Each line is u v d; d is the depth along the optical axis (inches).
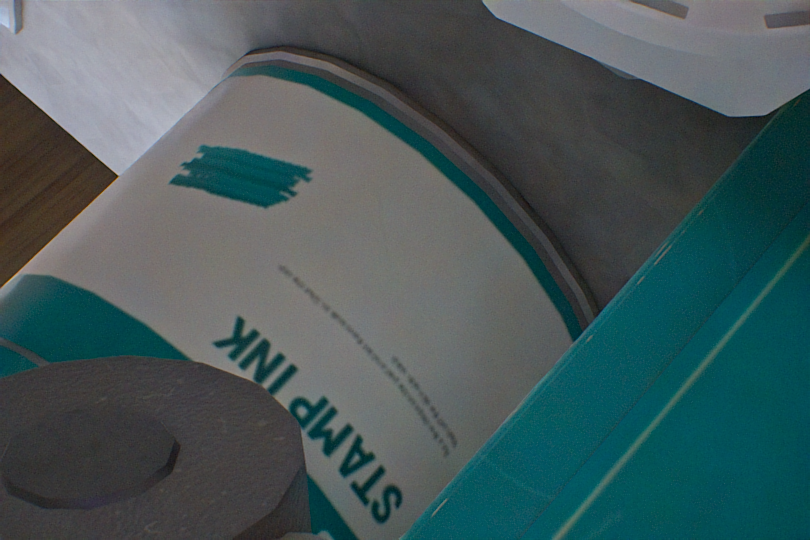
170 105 17.54
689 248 9.66
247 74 15.55
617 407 9.27
